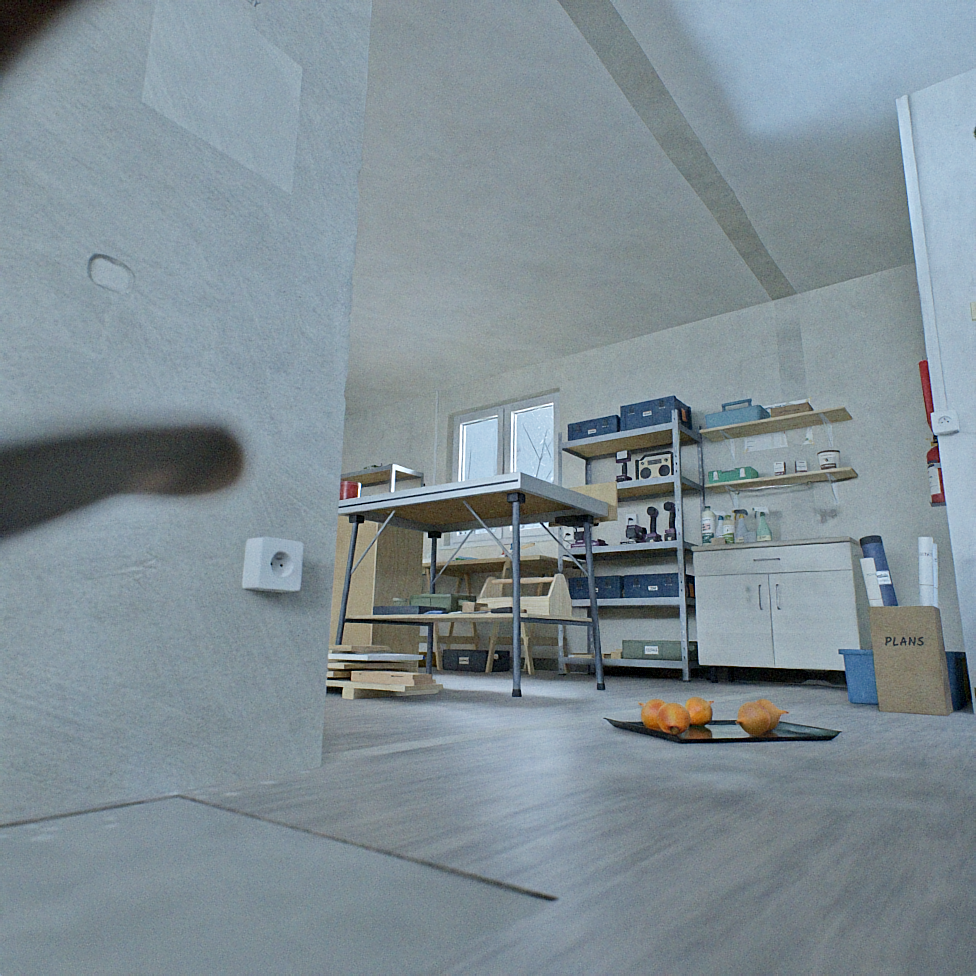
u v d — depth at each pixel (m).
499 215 3.799
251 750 1.053
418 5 2.563
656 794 0.985
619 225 3.869
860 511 4.113
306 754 1.130
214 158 1.125
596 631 3.286
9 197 0.878
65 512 0.113
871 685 2.715
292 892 0.593
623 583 4.612
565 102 3.002
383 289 4.622
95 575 0.905
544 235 3.976
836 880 0.637
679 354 5.022
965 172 2.749
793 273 4.333
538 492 2.948
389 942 0.498
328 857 0.688
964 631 2.474
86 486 0.108
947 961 0.478
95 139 0.974
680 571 4.247
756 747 1.471
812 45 2.704
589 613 5.047
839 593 3.680
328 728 1.641
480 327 5.150
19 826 0.785
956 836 0.801
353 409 7.038
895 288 4.227
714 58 2.768
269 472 1.137
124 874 0.632
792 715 2.195
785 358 4.550
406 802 0.905
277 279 1.197
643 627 4.800
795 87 2.904
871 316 4.279
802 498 4.323
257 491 1.114
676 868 0.660
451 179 3.512
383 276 4.457
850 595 3.647
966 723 2.080
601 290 4.580
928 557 2.400
